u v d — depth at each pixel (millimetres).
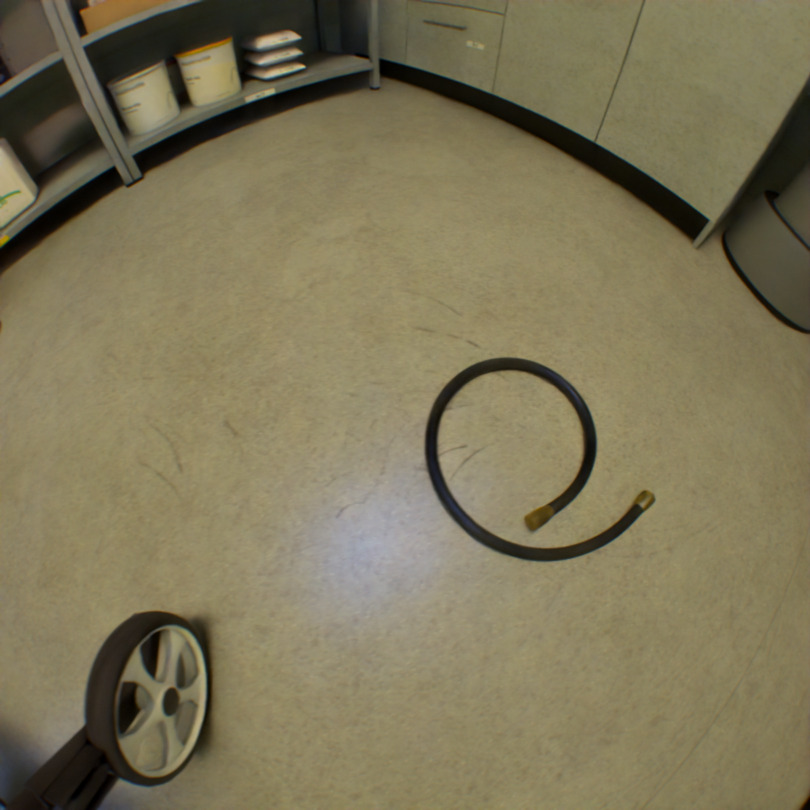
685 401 544
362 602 401
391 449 491
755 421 533
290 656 365
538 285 640
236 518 437
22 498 409
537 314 608
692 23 375
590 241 717
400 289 619
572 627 390
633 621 390
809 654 328
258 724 320
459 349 567
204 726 291
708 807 234
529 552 418
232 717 320
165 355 545
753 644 355
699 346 603
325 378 535
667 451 502
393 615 396
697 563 422
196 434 486
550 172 851
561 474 482
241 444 483
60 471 439
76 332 566
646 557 429
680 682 344
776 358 611
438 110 1024
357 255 656
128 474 450
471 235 696
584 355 574
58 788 92
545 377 541
